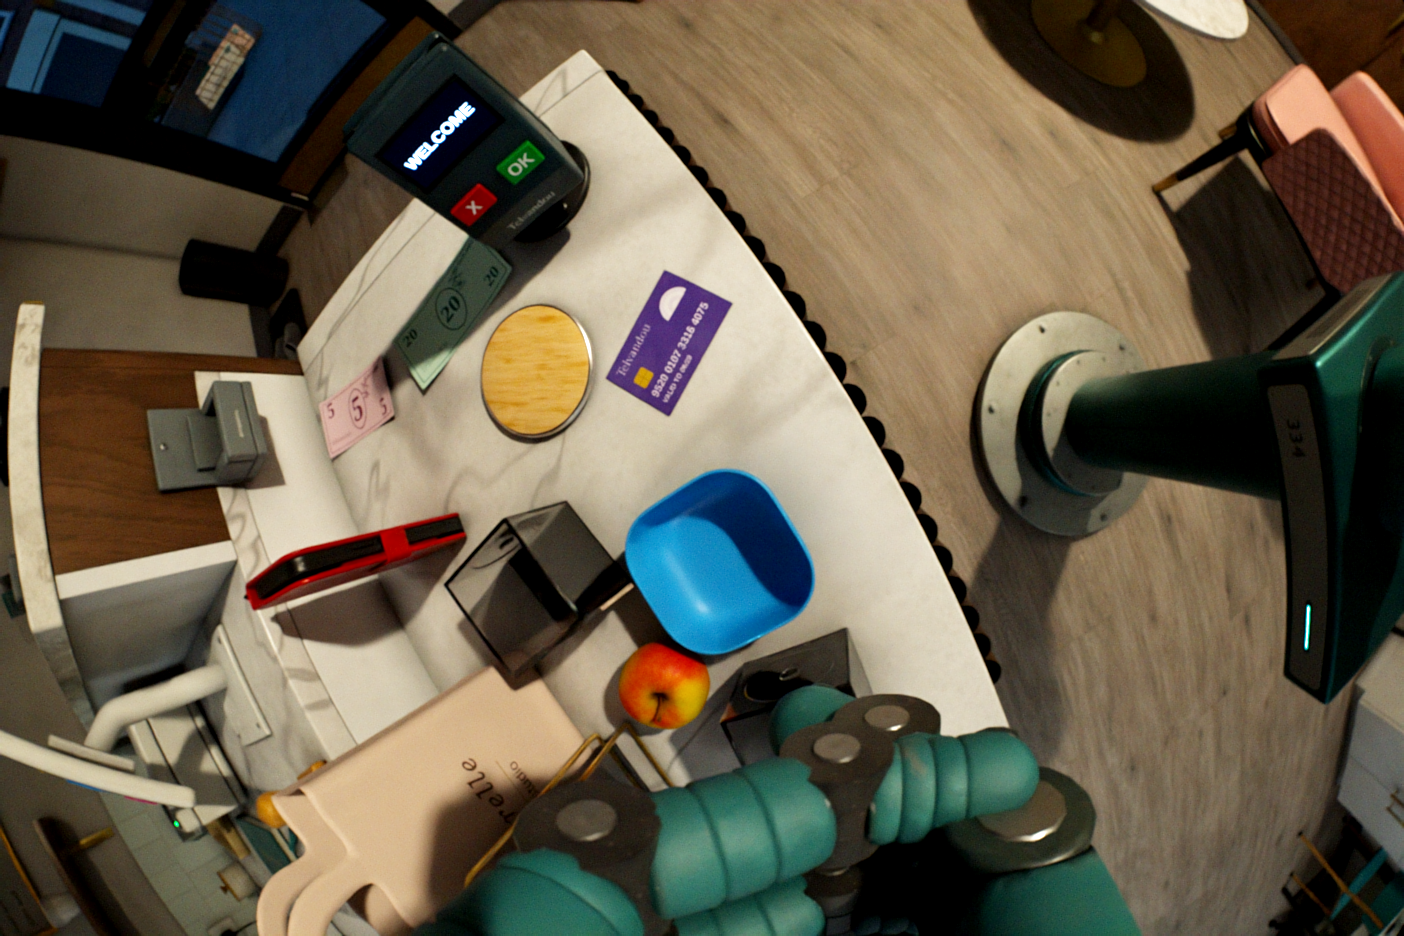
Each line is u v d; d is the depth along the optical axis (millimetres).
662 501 280
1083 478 714
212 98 808
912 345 934
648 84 1064
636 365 326
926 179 881
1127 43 584
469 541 386
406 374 398
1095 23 573
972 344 890
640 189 316
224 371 361
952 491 929
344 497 443
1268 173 298
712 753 331
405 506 409
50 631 130
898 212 913
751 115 992
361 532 435
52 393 175
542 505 359
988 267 860
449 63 182
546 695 364
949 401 918
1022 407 820
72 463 185
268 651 302
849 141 927
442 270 378
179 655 398
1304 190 229
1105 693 803
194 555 268
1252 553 627
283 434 404
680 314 314
